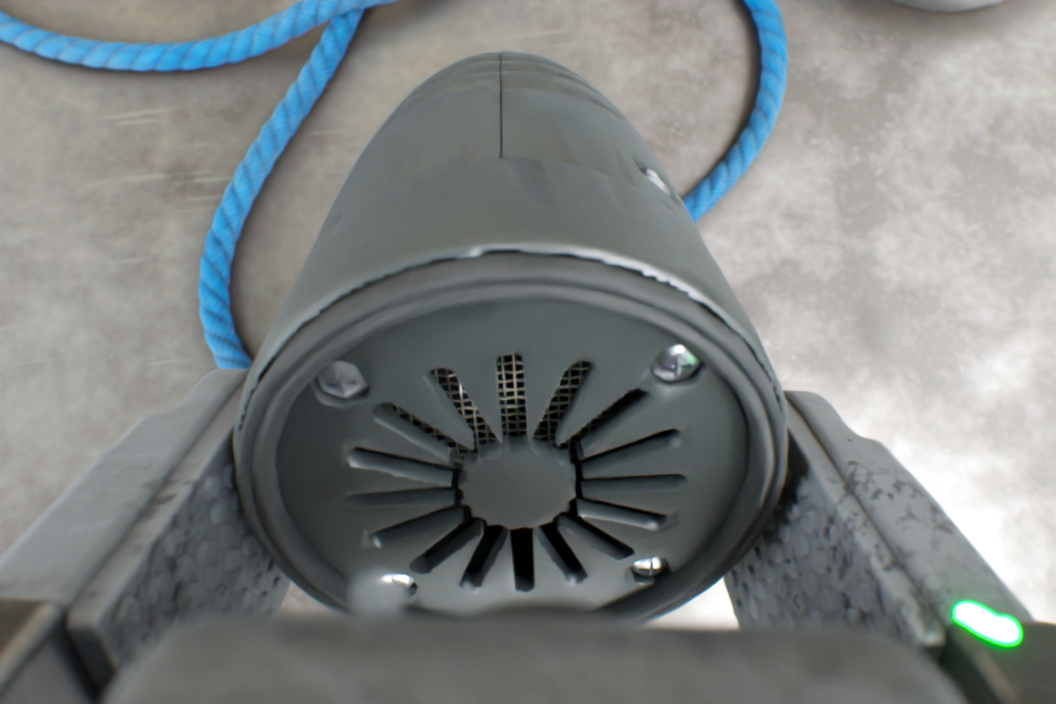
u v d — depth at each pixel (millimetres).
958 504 250
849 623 64
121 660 55
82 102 277
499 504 78
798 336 263
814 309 265
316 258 74
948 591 58
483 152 79
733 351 62
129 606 54
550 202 66
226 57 273
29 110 275
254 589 83
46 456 246
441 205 66
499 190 68
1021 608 58
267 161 264
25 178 269
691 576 86
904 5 296
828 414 85
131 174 270
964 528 248
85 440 247
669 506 80
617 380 67
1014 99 287
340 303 60
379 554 83
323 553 82
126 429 249
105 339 256
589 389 68
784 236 271
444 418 69
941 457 254
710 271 70
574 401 71
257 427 65
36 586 53
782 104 284
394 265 58
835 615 68
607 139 94
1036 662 51
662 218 75
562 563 89
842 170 278
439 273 56
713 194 263
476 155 79
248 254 264
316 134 276
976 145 282
